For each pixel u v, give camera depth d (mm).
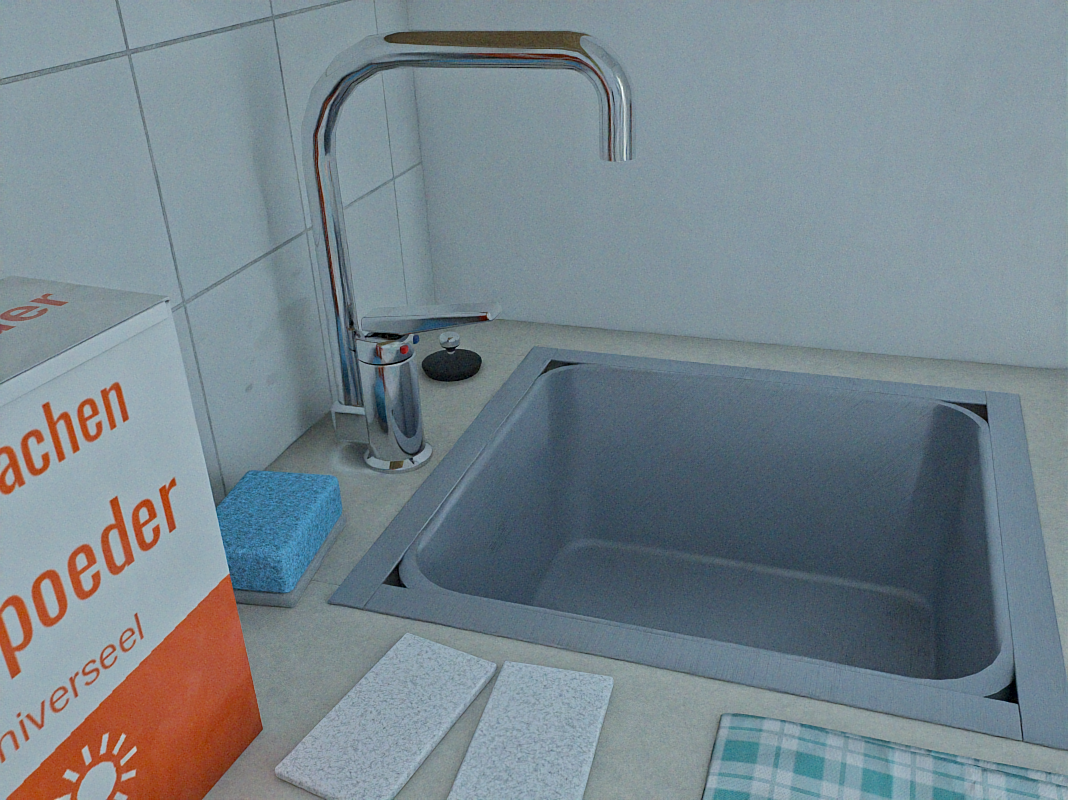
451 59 600
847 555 873
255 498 641
